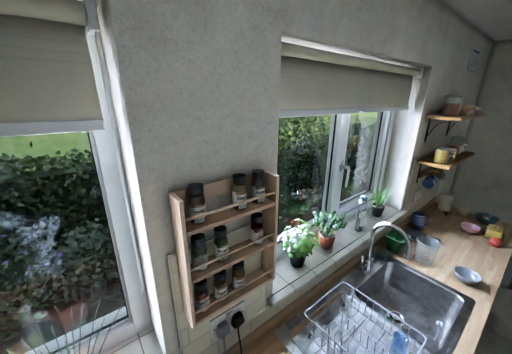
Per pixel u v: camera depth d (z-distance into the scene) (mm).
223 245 700
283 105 903
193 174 652
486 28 1844
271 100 757
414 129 1647
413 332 1245
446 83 1750
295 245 1127
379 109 1363
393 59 1237
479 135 2482
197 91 600
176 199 571
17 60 450
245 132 725
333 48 977
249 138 741
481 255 1592
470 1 1327
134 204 666
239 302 895
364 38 982
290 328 1067
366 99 1263
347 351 924
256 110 730
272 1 668
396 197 1830
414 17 1200
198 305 708
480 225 1964
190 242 701
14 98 460
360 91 1208
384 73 1323
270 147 806
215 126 657
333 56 953
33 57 463
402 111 1685
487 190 2515
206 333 826
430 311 1369
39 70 472
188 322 762
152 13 497
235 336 932
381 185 1739
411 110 1640
